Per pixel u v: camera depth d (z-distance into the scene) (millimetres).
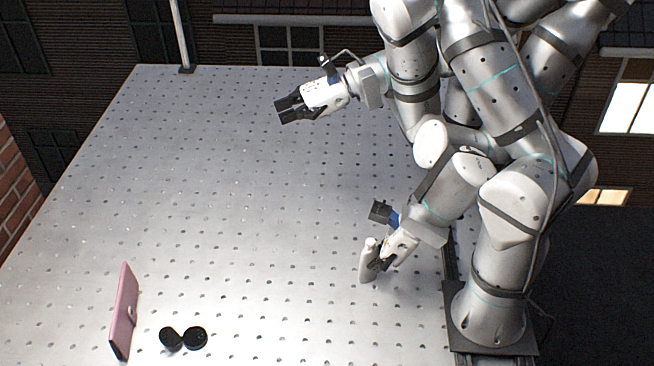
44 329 1173
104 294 1243
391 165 1585
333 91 1210
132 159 1626
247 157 1620
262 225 1402
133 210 1456
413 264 1291
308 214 1429
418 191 1020
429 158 1018
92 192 1515
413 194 1051
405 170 1558
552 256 2289
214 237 1373
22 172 1722
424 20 913
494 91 878
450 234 1322
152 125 1761
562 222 2440
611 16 912
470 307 1067
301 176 1548
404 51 999
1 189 1622
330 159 1604
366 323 1169
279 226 1398
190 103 1856
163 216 1435
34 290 1256
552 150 829
